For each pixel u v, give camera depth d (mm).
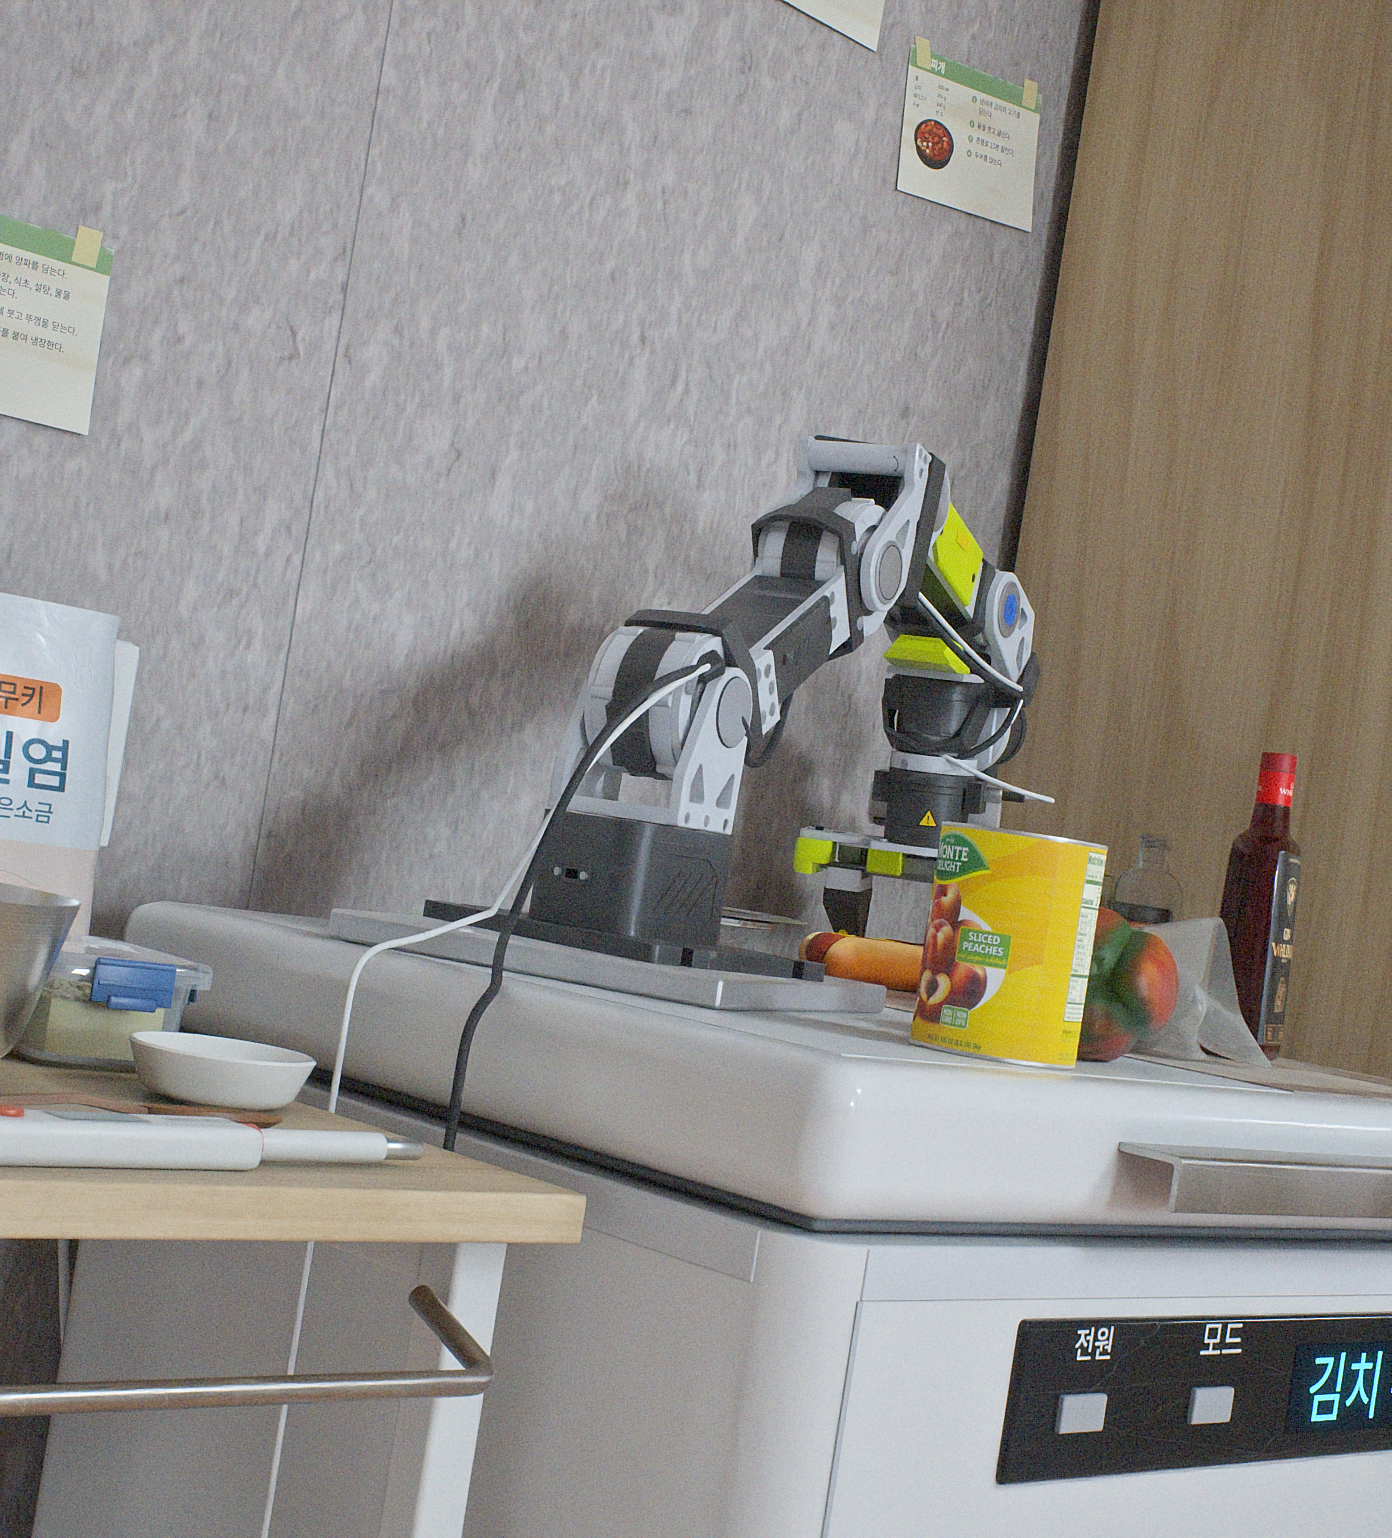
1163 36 1862
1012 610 1623
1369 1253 1218
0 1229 823
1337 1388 1201
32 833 1247
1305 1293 1183
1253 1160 1091
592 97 1614
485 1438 1082
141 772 1434
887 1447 993
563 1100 1074
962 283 1863
